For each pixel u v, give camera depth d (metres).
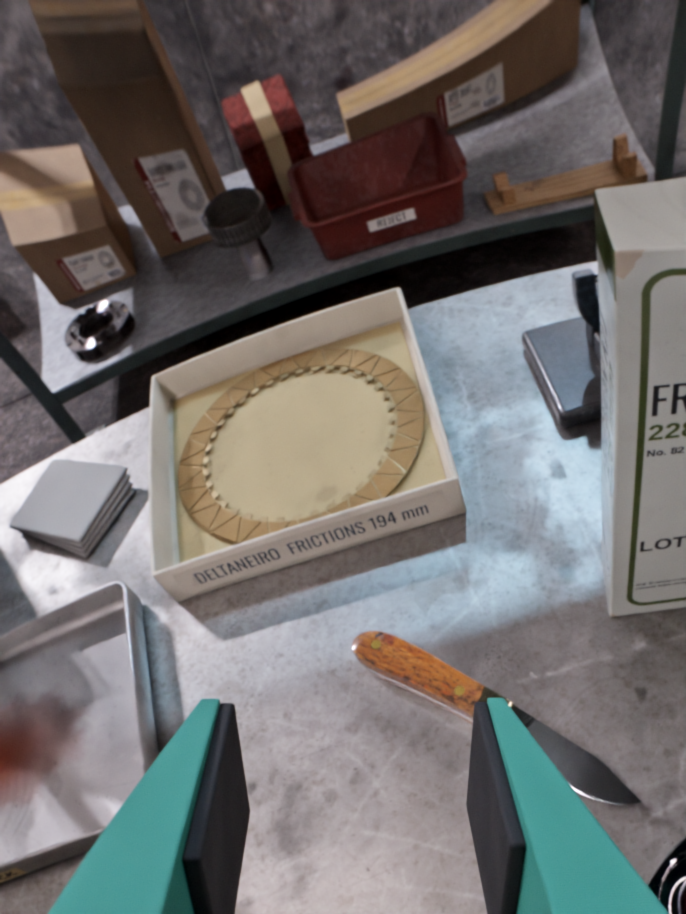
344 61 2.289
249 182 1.798
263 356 0.573
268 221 1.499
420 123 1.579
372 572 0.503
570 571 0.484
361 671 0.480
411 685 0.457
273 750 0.471
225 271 1.673
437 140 1.595
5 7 2.432
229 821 0.098
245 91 1.667
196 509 0.531
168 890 0.074
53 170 1.689
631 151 1.637
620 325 0.268
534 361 0.528
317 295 1.914
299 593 0.505
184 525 0.532
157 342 1.616
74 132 2.322
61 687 0.503
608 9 2.158
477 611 0.483
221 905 0.091
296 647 0.492
